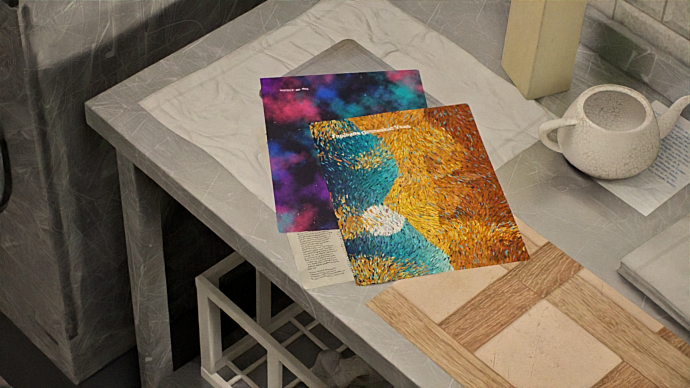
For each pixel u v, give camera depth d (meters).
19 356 2.640
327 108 2.020
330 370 2.389
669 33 2.022
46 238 2.217
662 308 1.809
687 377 1.739
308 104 2.024
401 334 1.769
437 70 2.086
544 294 1.816
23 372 2.670
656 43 2.050
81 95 2.075
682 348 1.767
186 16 2.138
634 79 2.087
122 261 2.360
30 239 2.270
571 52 2.014
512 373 1.734
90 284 2.334
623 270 1.845
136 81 2.051
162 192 2.333
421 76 2.076
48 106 2.040
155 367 2.396
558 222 1.900
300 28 2.136
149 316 2.302
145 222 2.159
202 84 2.050
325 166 1.947
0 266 2.440
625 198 1.931
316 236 1.868
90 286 2.337
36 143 2.067
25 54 1.953
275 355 2.187
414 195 1.918
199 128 1.992
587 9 2.093
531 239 1.876
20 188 2.195
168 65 2.076
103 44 2.048
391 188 1.925
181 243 2.447
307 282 1.819
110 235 2.300
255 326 2.203
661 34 2.034
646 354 1.759
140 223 2.152
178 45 2.162
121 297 2.413
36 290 2.366
